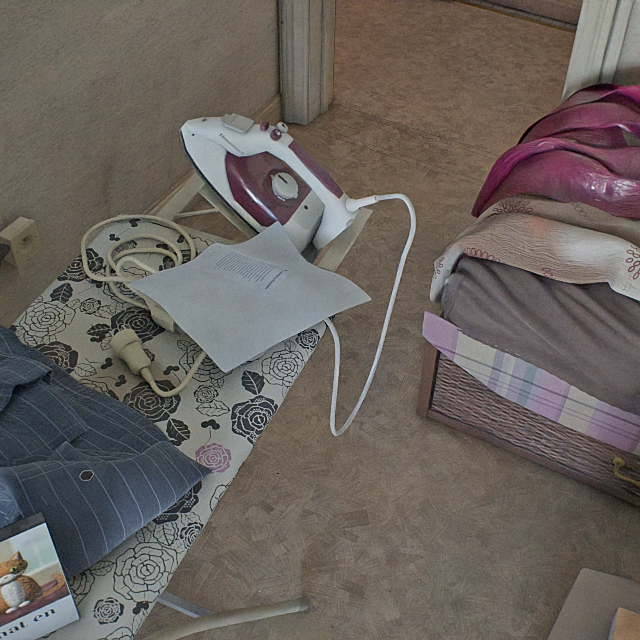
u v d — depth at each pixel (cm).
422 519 198.3
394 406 220.4
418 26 354.4
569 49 344.2
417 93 319.9
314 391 223.3
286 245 142.8
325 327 130.2
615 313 180.6
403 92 320.2
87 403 118.1
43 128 204.9
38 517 84.5
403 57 337.3
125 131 232.4
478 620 182.0
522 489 204.2
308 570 189.2
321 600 184.5
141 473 102.8
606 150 206.9
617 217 197.2
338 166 288.6
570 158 205.7
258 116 289.9
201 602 183.7
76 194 224.0
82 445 110.6
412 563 190.7
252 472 206.2
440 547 193.5
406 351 233.2
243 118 140.0
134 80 228.0
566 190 203.1
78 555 98.2
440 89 322.1
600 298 183.2
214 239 145.2
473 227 202.4
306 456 209.6
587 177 202.2
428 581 187.9
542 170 206.4
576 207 195.0
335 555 191.8
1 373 114.5
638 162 204.7
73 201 223.9
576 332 181.3
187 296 126.8
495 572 189.6
